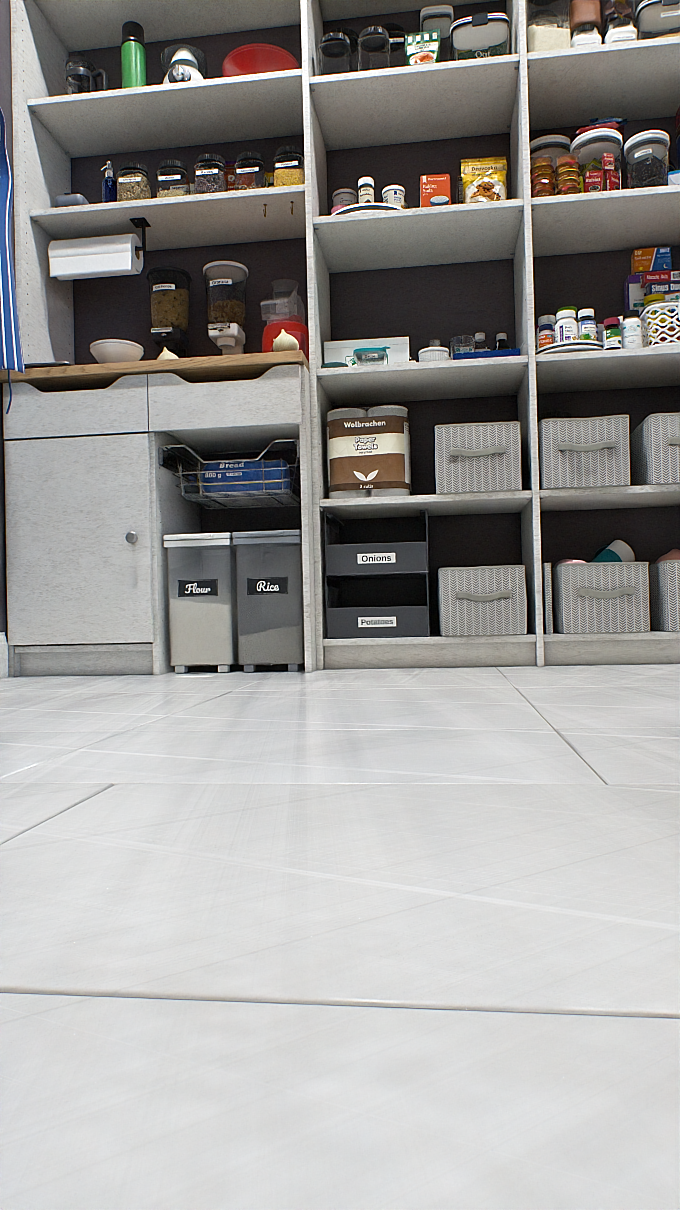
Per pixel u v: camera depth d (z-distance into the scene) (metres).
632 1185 0.224
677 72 2.374
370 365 2.349
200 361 2.289
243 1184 0.228
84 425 2.344
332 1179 0.229
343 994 0.340
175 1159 0.240
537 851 0.536
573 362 2.307
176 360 2.299
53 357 2.683
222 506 2.676
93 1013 0.330
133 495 2.323
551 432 2.269
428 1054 0.293
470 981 0.349
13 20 2.501
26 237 2.526
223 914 0.436
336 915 0.430
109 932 0.414
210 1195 0.224
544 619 2.305
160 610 2.351
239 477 2.387
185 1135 0.251
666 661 2.261
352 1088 0.273
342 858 0.531
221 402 2.292
